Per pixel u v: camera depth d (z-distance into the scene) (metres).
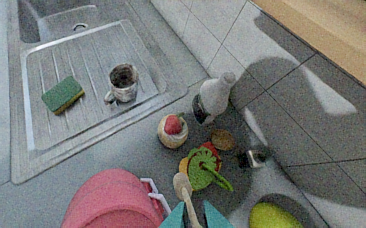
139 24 0.714
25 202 0.369
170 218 0.131
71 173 0.402
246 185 0.410
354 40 0.111
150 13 0.764
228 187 0.376
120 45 0.645
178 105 0.518
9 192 0.377
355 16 0.126
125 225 0.225
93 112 0.493
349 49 0.111
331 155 0.323
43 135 0.449
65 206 0.368
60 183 0.390
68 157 0.418
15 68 0.555
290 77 0.340
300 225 0.312
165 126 0.425
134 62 0.607
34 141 0.440
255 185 0.411
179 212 0.140
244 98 0.474
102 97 0.522
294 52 0.318
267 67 0.378
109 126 0.468
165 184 0.401
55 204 0.369
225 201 0.390
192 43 0.616
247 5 0.371
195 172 0.388
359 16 0.127
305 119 0.342
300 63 0.315
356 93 0.261
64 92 0.490
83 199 0.264
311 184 0.381
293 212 0.387
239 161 0.427
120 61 0.606
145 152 0.437
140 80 0.566
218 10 0.452
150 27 0.711
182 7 0.596
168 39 0.677
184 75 0.583
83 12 0.985
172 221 0.125
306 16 0.125
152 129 0.472
